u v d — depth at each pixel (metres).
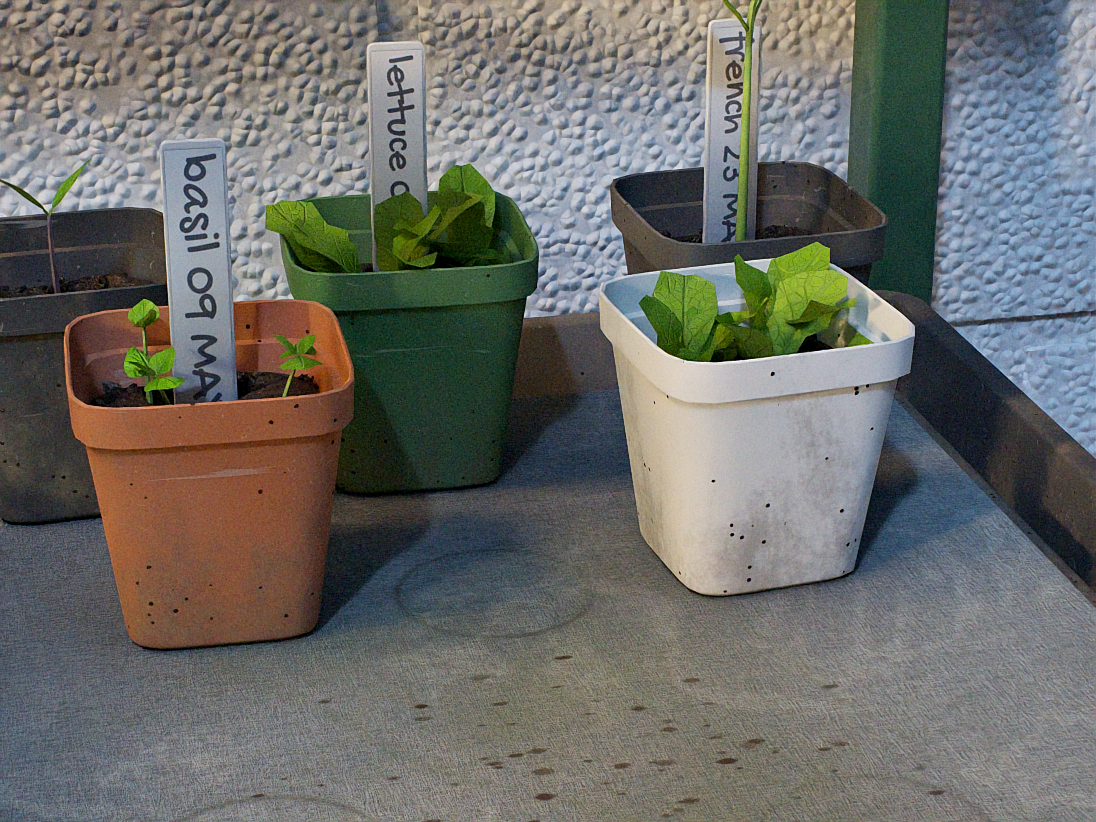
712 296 0.696
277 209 0.738
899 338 0.660
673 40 0.893
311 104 0.871
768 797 0.593
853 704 0.632
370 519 0.729
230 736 0.618
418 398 0.728
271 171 0.876
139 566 0.643
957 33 0.916
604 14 0.884
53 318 0.693
